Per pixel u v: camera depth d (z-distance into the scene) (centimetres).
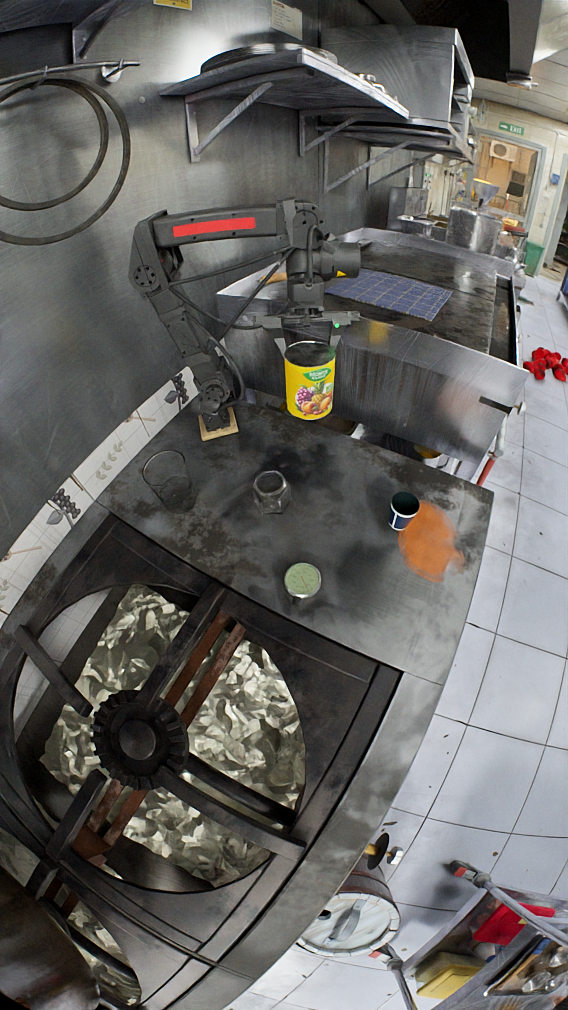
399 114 47.9
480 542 55.2
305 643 45.6
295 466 65.5
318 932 29.6
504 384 49.1
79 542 54.8
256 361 72.4
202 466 65.7
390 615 48.2
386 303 67.3
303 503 60.4
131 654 56.7
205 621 45.2
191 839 35.3
